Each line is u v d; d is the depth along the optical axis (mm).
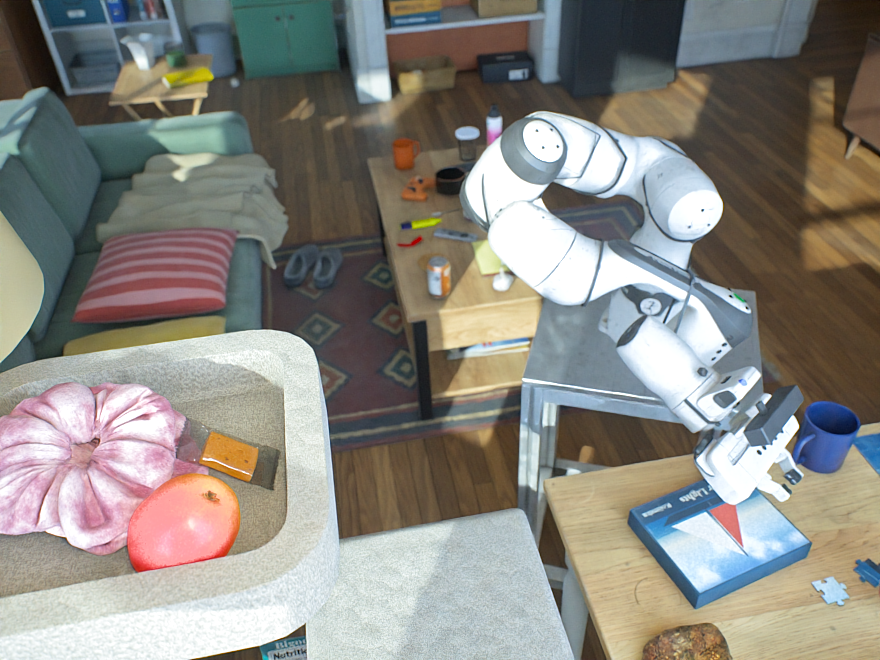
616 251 1139
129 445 558
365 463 2326
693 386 1098
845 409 1272
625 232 3300
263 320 2908
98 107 4681
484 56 4789
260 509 601
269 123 4399
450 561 865
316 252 3205
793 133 4005
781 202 3455
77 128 2919
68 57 4900
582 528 1218
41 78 4723
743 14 4716
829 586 1120
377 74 4494
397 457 2340
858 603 1101
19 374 673
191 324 2002
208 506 522
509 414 2458
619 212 3436
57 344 2165
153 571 508
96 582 503
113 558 571
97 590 499
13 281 652
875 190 3502
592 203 3522
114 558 571
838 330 2733
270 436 663
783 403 1057
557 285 1145
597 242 1163
